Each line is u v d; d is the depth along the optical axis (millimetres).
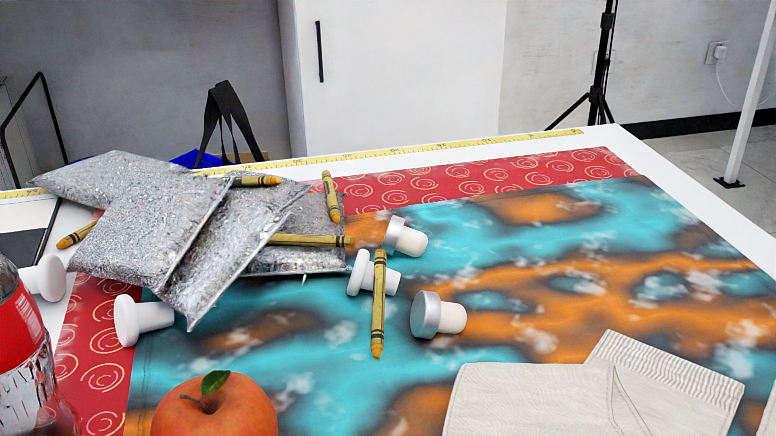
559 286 484
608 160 664
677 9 2535
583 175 636
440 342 434
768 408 378
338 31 1673
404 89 1791
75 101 2199
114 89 2209
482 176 637
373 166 660
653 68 2640
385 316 457
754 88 2254
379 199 601
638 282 487
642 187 612
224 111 1478
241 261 422
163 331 447
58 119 2215
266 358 423
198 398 324
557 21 2448
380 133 1839
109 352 431
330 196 550
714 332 438
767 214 2257
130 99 2237
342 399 392
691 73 2693
